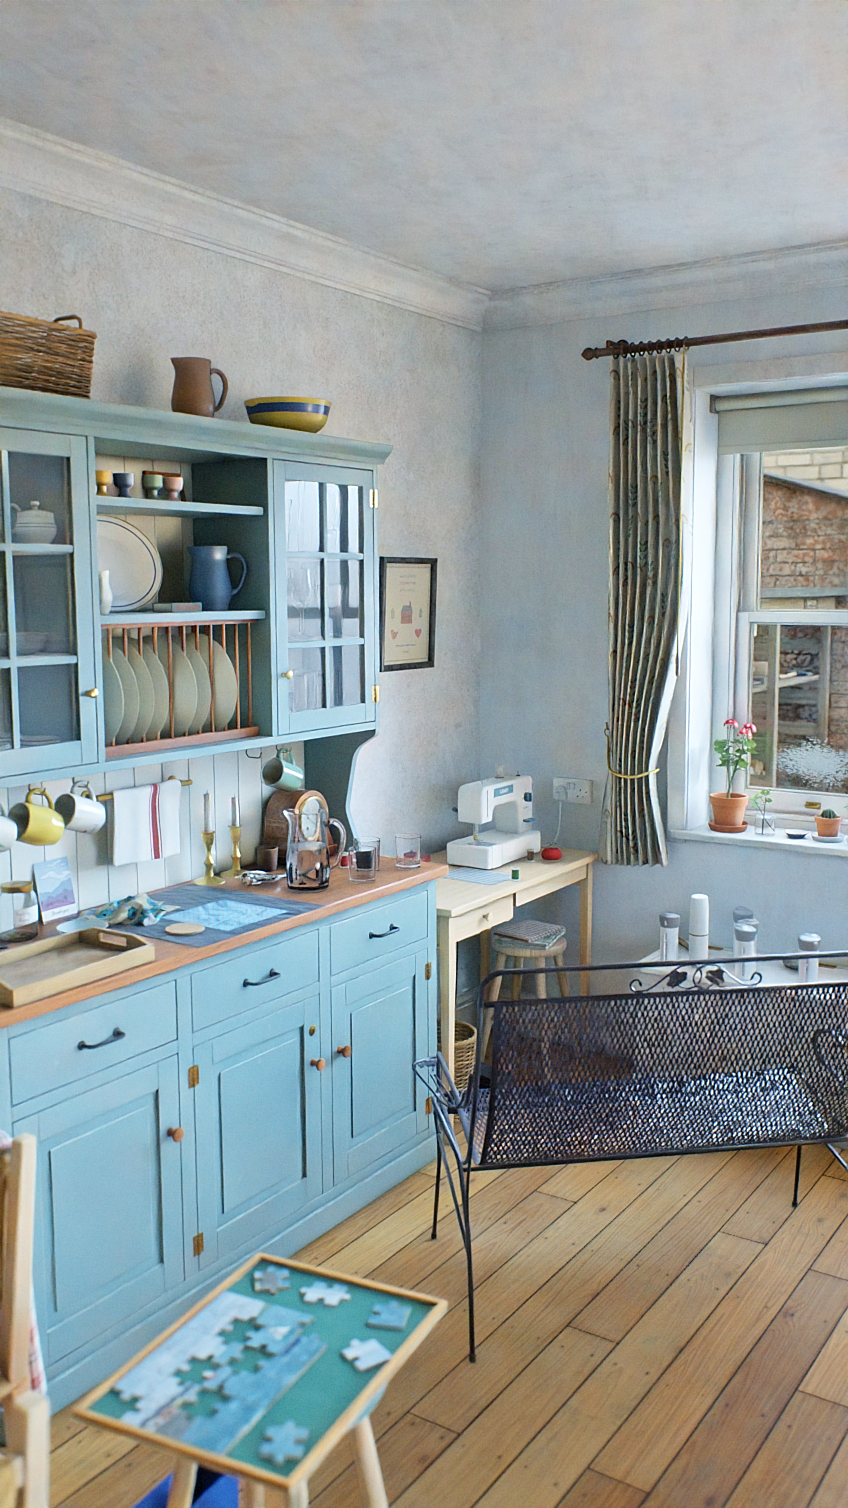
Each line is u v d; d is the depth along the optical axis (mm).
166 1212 2906
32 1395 1391
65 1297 2677
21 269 3017
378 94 2702
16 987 2500
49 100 2725
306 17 2335
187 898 3354
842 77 2625
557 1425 2611
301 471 3430
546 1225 3426
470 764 4821
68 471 2795
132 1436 1622
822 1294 3087
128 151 3047
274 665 3388
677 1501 2392
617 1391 2720
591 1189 3633
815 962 3907
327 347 3970
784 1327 2951
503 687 4789
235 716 3468
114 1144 2765
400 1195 3600
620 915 4616
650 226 3709
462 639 4720
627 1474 2466
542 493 4617
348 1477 2462
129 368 3312
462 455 4642
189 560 3482
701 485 4351
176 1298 2951
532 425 4611
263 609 3375
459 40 2437
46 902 3121
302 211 3542
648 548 4256
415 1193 3611
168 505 3061
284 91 2683
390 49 2476
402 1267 3220
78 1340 2710
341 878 3580
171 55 2498
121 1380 1730
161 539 3391
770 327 4106
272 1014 3173
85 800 2961
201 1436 1615
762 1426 2604
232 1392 1703
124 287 3281
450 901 3891
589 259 4081
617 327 4393
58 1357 2667
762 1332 2931
